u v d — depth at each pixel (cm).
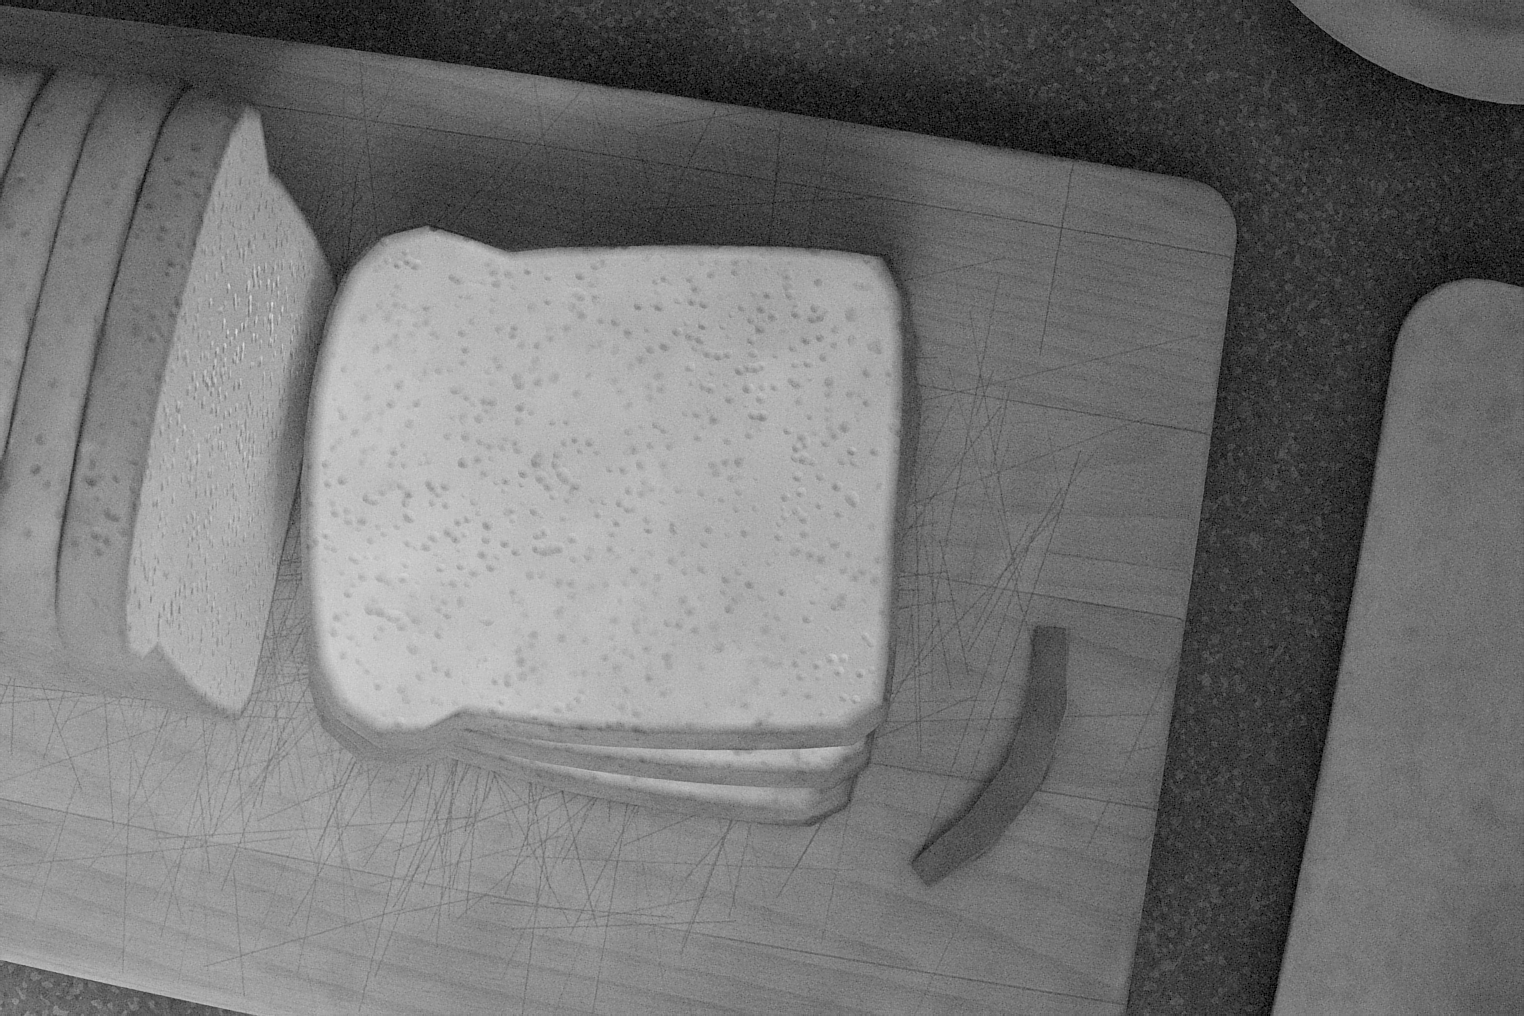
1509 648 58.6
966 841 56.8
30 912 57.1
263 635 58.3
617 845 57.4
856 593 54.7
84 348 47.4
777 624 54.6
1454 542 59.2
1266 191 63.3
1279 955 58.7
